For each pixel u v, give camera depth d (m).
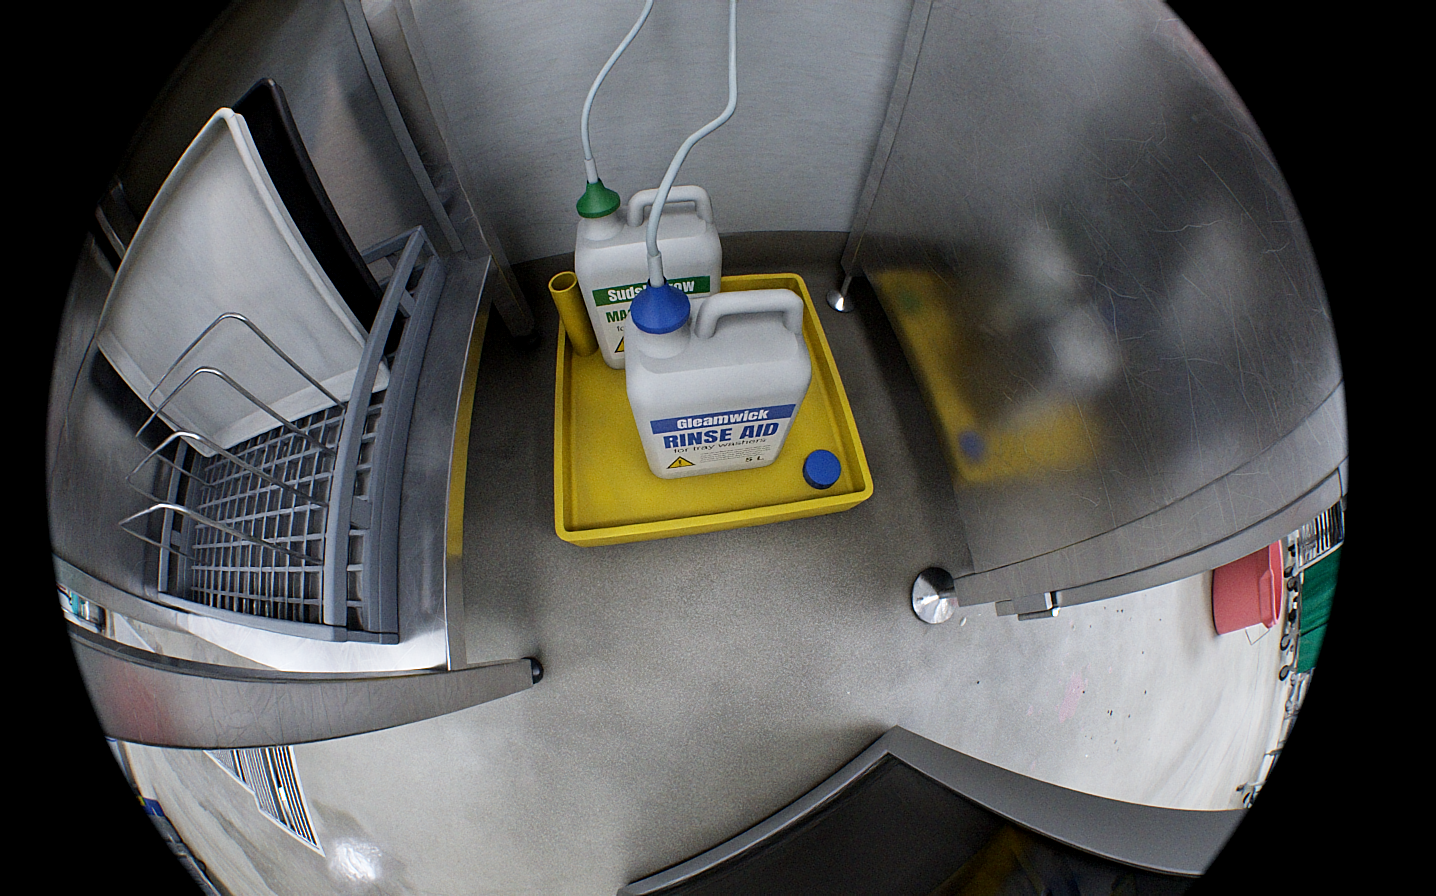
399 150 0.368
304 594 0.298
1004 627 0.508
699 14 0.294
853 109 0.432
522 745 0.459
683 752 0.463
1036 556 0.305
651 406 0.379
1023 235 0.256
